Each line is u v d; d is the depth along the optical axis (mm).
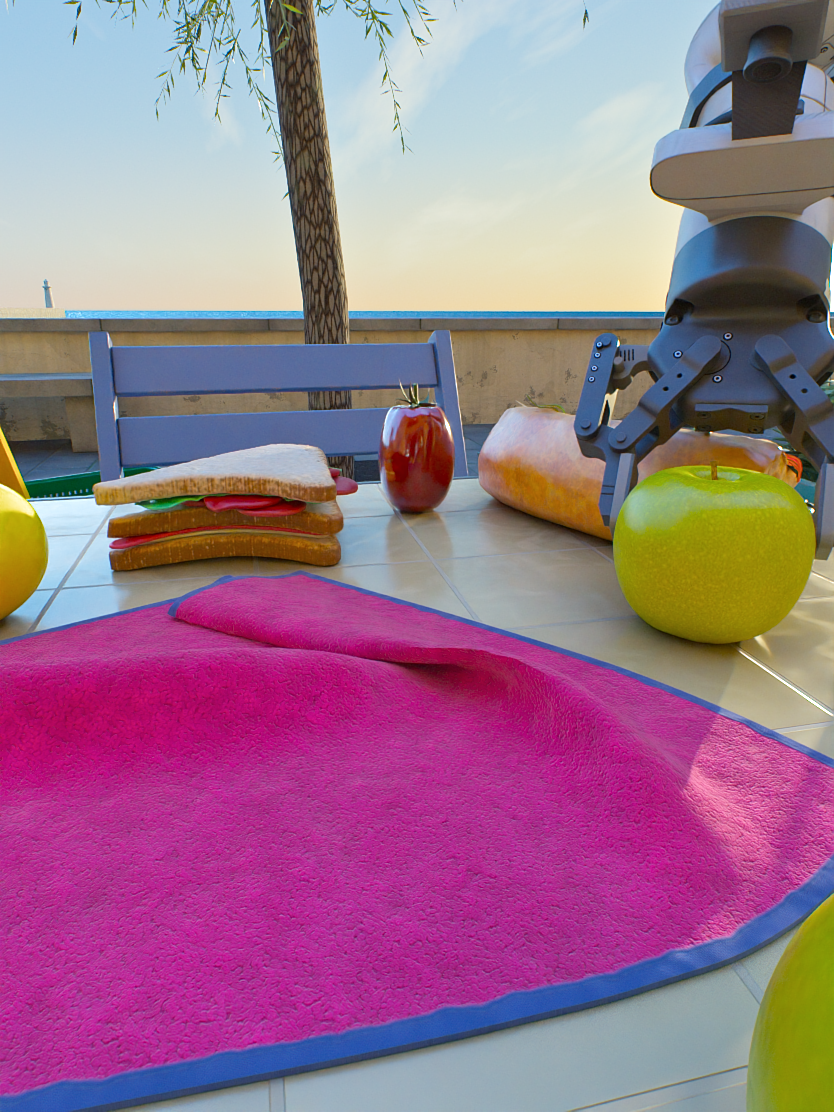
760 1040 100
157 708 221
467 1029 138
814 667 283
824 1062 84
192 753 219
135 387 863
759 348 327
